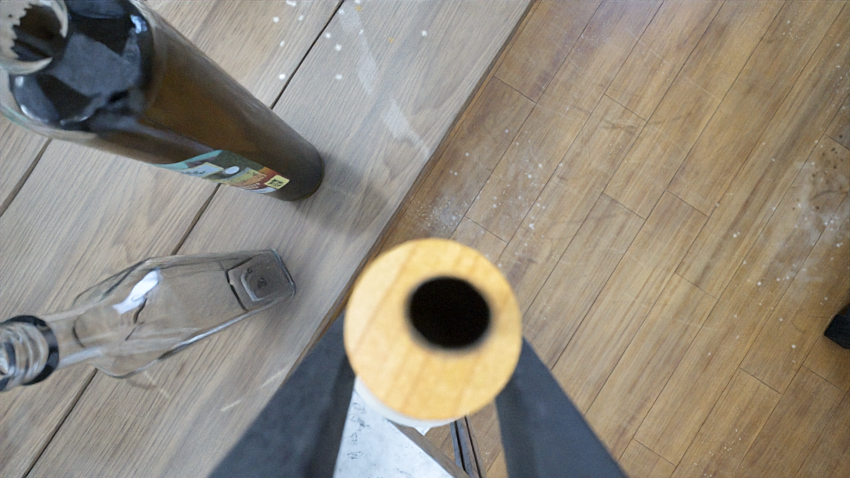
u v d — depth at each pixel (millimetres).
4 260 375
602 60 1198
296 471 58
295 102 381
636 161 1195
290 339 378
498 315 65
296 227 380
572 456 62
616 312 1187
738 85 1204
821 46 1209
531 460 63
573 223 1189
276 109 381
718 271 1193
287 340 378
